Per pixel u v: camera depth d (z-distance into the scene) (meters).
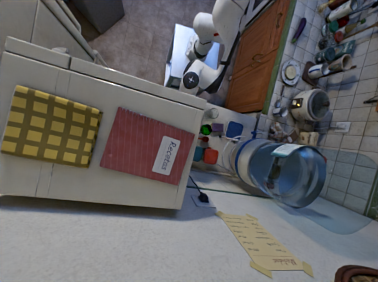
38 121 0.299
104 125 0.339
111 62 1.636
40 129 0.302
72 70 0.315
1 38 0.435
